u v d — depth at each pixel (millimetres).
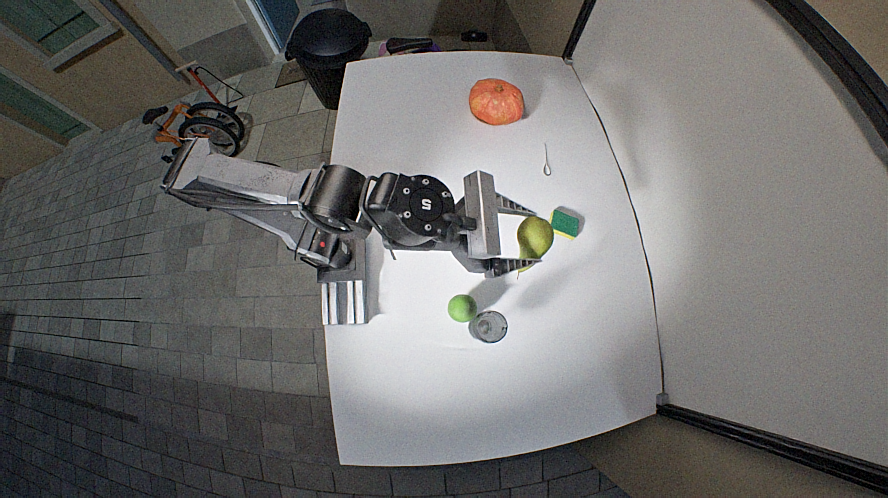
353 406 595
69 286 1484
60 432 1111
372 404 597
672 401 546
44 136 1671
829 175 194
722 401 388
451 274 677
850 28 135
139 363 1339
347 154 767
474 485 1227
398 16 1853
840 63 141
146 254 1568
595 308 653
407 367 621
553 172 751
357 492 1207
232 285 1515
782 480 240
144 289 1495
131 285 1501
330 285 630
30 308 1404
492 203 277
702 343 467
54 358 1285
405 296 664
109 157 1885
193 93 2043
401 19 1888
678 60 420
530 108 816
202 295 1494
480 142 775
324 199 252
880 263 144
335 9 1242
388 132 785
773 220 293
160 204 1683
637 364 611
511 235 702
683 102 447
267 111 1881
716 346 425
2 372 1189
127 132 1970
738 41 273
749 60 266
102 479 1053
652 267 667
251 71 2059
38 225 1679
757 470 290
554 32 1035
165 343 1392
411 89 835
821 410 197
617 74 655
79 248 1589
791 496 217
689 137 457
